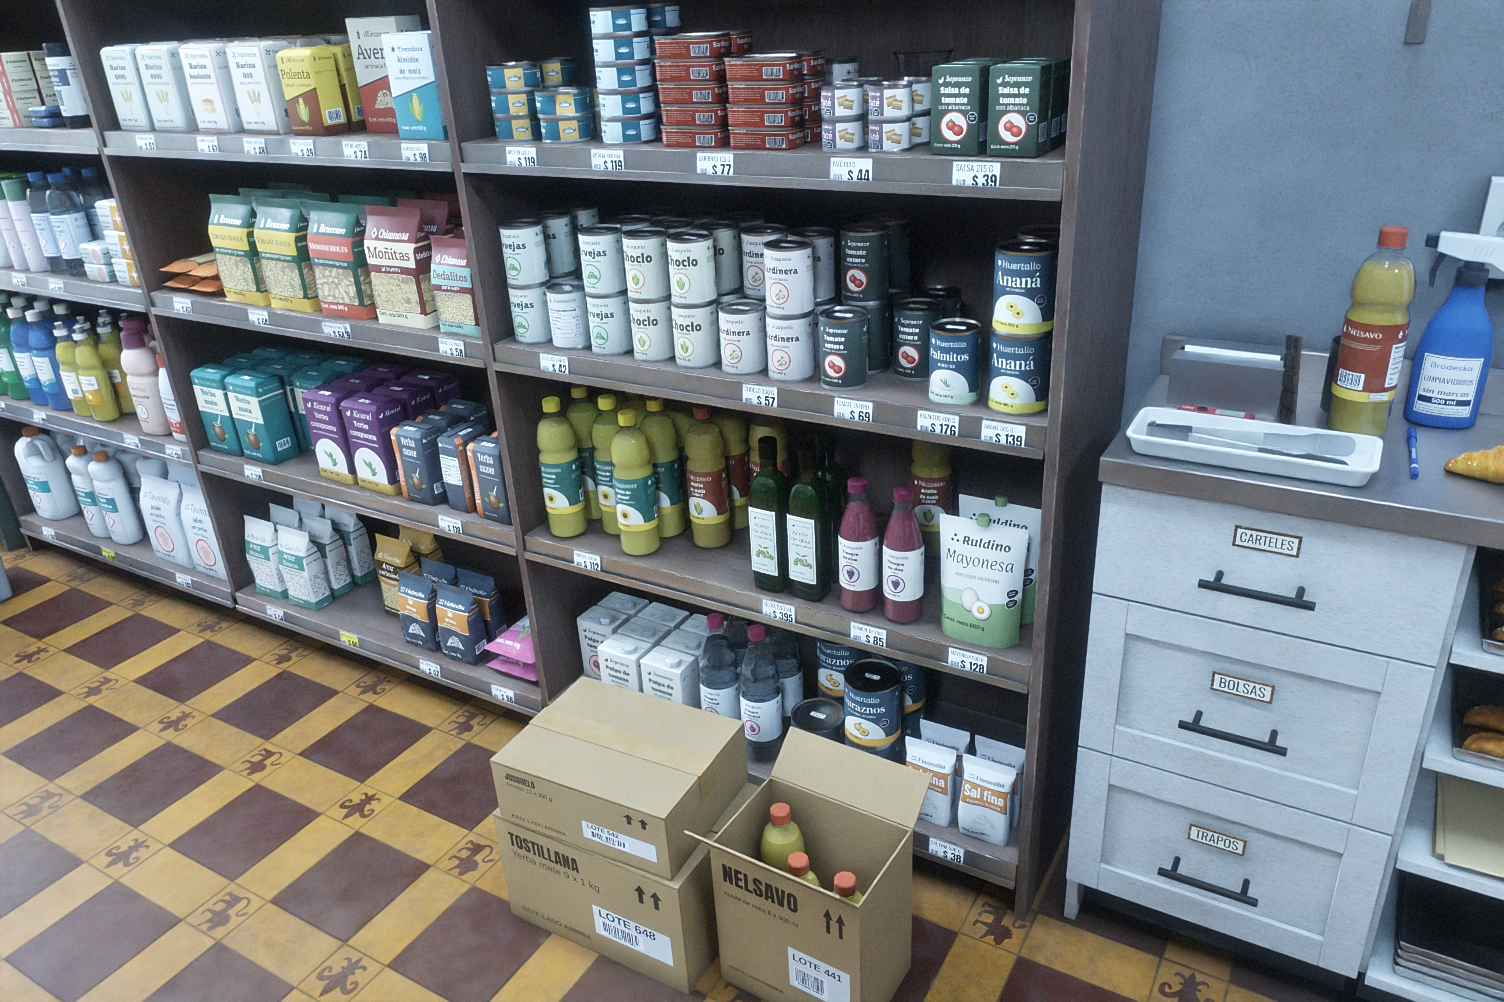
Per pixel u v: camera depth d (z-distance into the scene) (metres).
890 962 1.641
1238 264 1.581
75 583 3.050
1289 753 1.473
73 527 3.109
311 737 2.353
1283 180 1.509
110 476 2.903
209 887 1.966
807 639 2.280
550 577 2.165
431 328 2.019
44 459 3.098
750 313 1.647
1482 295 1.374
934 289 1.693
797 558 1.771
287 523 2.677
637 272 1.709
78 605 2.935
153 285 2.399
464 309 1.943
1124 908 1.799
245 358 2.532
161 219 2.388
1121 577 1.488
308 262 2.145
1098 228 1.412
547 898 1.796
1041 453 1.449
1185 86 1.525
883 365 1.667
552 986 1.732
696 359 1.723
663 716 1.788
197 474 2.583
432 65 1.753
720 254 1.721
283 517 2.687
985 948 1.756
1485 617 1.361
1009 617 1.627
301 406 2.441
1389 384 1.387
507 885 1.842
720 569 1.912
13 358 2.915
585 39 1.978
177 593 2.964
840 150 1.455
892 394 1.579
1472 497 1.259
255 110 2.014
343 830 2.083
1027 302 1.407
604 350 1.809
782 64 1.452
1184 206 1.587
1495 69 1.343
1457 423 1.429
